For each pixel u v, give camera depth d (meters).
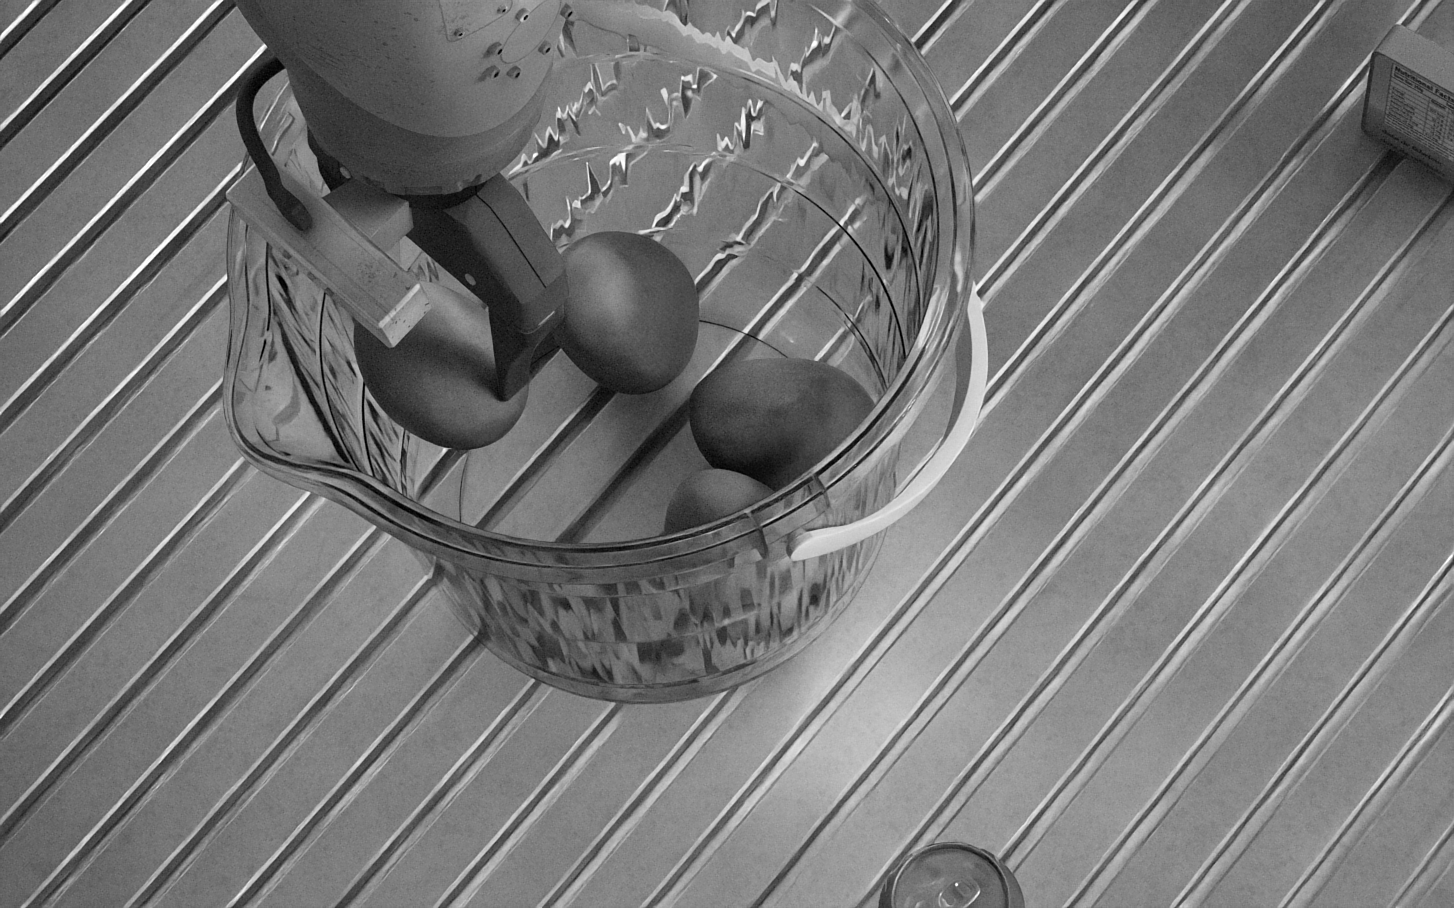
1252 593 1.760
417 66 1.357
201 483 1.824
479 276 1.542
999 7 1.910
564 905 1.729
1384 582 1.758
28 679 1.785
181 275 1.876
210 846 1.742
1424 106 1.806
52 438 1.841
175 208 1.893
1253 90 1.888
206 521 1.828
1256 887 1.697
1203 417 1.801
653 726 1.752
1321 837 1.705
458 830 1.736
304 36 1.364
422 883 1.726
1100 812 1.718
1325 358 1.824
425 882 1.726
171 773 1.760
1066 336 1.826
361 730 1.762
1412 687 1.734
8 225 1.905
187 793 1.754
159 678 1.782
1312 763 1.723
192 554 1.808
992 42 1.901
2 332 1.882
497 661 1.772
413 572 1.795
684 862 1.724
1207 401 1.805
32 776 1.763
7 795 1.760
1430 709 1.729
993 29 1.905
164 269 1.878
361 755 1.756
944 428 1.809
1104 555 1.774
